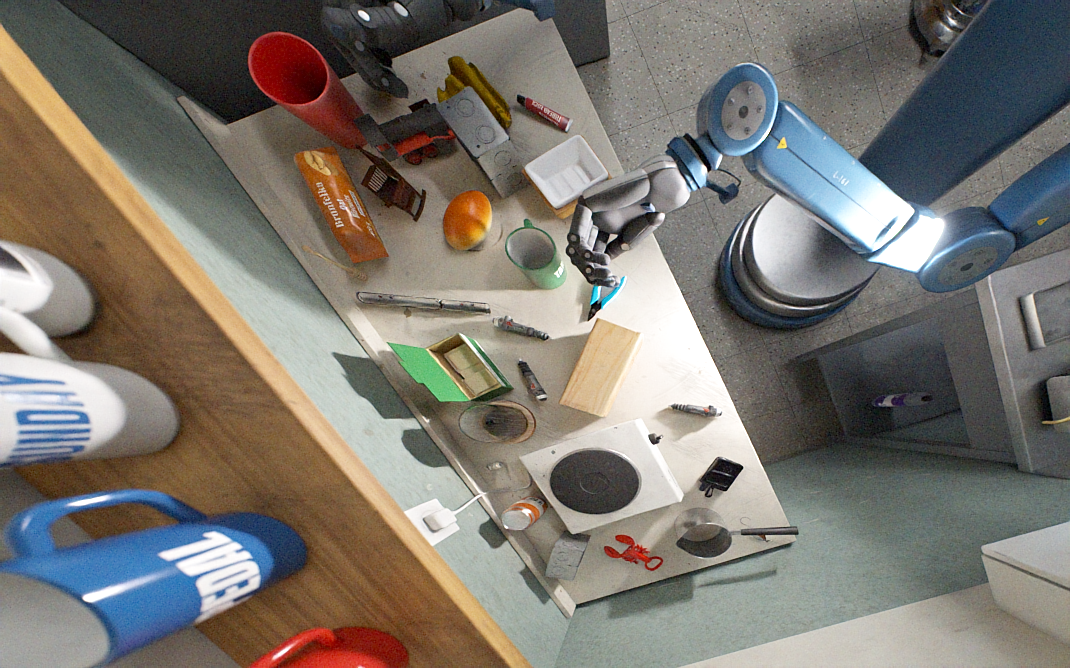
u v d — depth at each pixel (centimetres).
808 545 77.4
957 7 112.6
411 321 62.8
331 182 51.6
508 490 72.0
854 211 44.7
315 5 47.2
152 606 16.0
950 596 50.8
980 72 63.5
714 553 68.3
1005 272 65.3
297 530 23.5
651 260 61.2
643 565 78.6
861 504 89.2
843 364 136.1
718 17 118.9
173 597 16.8
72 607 18.0
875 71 124.4
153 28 44.7
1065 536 40.3
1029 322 67.0
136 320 19.6
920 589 53.9
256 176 54.6
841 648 47.8
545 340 64.4
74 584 14.4
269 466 22.2
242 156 53.9
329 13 35.4
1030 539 41.7
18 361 16.3
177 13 44.1
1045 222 44.6
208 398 20.9
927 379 138.8
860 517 82.6
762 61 122.6
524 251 56.7
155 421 19.9
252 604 25.0
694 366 66.6
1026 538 42.1
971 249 48.0
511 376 66.1
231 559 19.3
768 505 75.3
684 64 122.2
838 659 46.3
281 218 55.0
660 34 119.7
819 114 127.5
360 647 23.7
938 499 79.4
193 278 19.8
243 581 19.8
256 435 21.6
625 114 125.7
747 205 135.0
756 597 64.9
